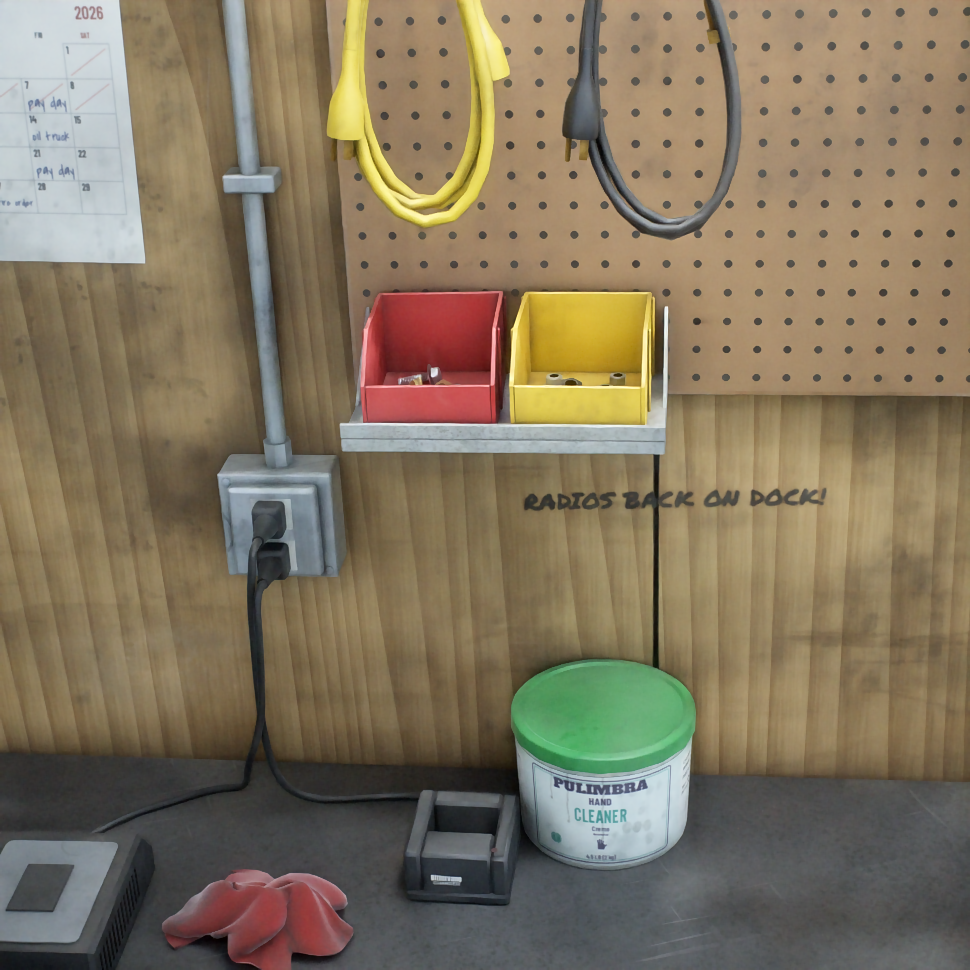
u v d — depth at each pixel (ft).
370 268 4.689
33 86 4.648
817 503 4.938
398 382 4.667
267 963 4.609
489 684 5.328
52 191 4.774
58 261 4.864
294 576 5.235
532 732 4.876
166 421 5.052
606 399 4.315
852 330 4.616
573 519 5.046
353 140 4.202
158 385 5.003
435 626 5.258
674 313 4.651
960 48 4.265
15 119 4.694
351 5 4.051
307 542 4.947
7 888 4.650
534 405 4.347
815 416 4.822
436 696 5.368
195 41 4.549
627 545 5.064
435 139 4.513
